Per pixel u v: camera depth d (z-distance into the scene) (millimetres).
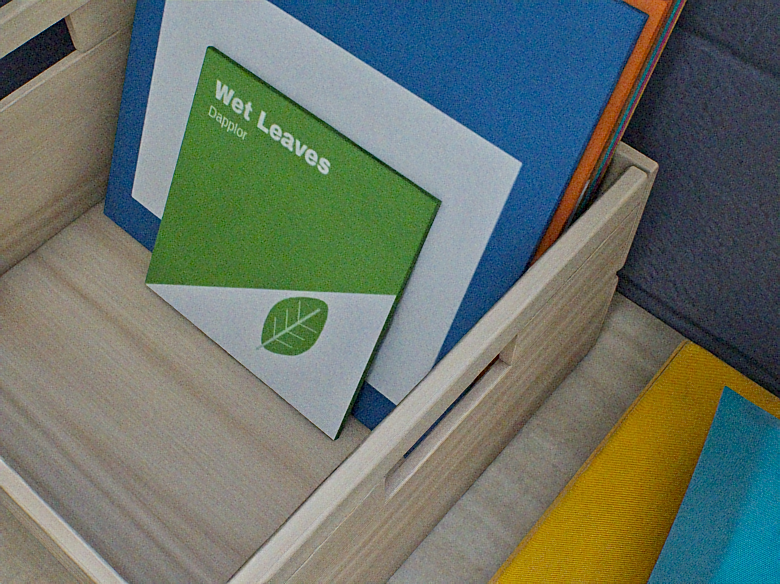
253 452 637
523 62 490
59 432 644
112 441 641
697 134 569
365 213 574
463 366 456
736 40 508
